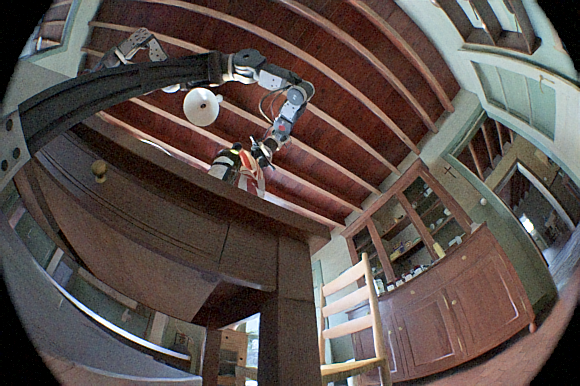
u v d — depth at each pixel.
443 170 1.695
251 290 0.459
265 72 0.473
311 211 2.699
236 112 1.766
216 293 0.562
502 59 0.475
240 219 0.312
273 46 1.491
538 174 1.172
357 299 0.637
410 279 1.177
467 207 1.279
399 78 1.669
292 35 1.422
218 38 1.371
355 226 2.387
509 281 0.453
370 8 1.174
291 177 2.309
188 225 0.246
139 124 1.799
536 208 2.465
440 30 0.981
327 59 1.590
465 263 0.829
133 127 1.695
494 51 0.559
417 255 1.597
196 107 1.322
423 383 0.561
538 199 2.424
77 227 0.186
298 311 0.236
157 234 0.203
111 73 0.129
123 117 1.664
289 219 0.332
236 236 0.287
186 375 0.069
